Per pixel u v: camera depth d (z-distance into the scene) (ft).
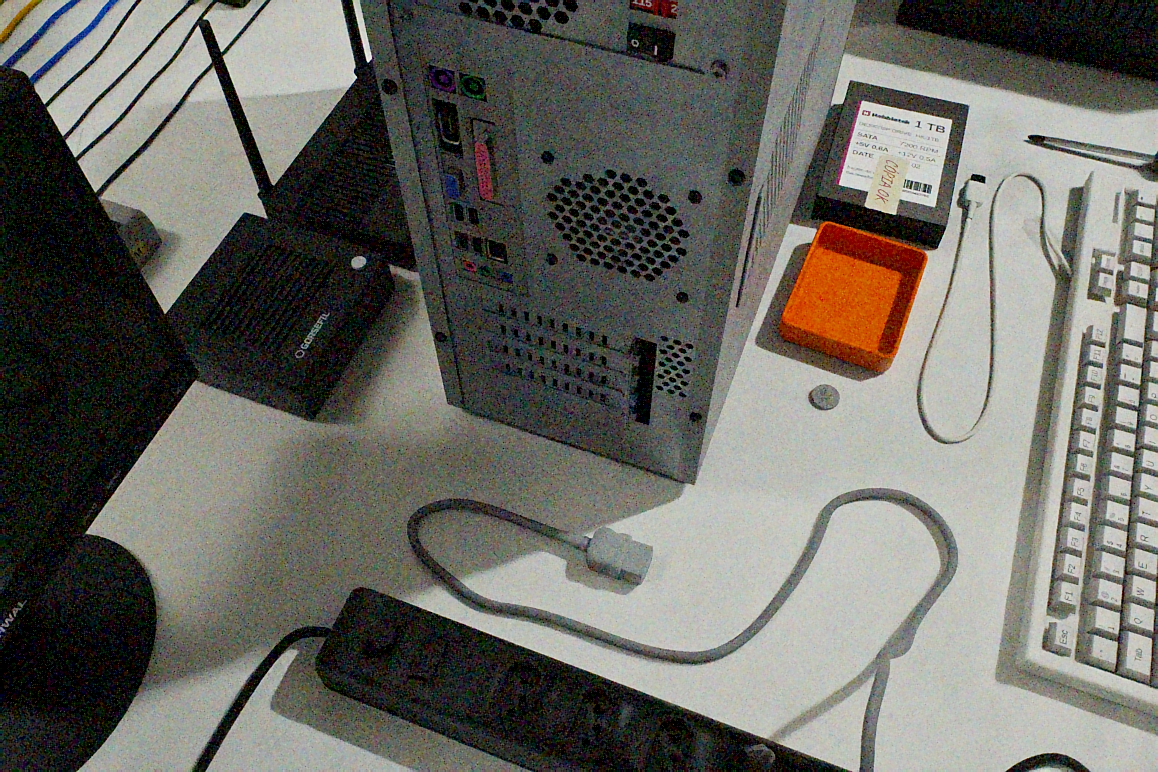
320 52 3.026
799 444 2.251
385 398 2.327
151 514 2.163
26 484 1.664
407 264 2.518
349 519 2.154
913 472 2.209
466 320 1.967
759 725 1.906
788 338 2.389
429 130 1.564
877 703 1.529
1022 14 2.898
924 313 2.456
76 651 1.946
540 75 1.389
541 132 1.477
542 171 1.544
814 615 2.027
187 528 2.144
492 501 2.176
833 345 2.340
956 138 2.677
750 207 1.477
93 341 1.715
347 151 2.639
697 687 1.947
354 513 2.162
